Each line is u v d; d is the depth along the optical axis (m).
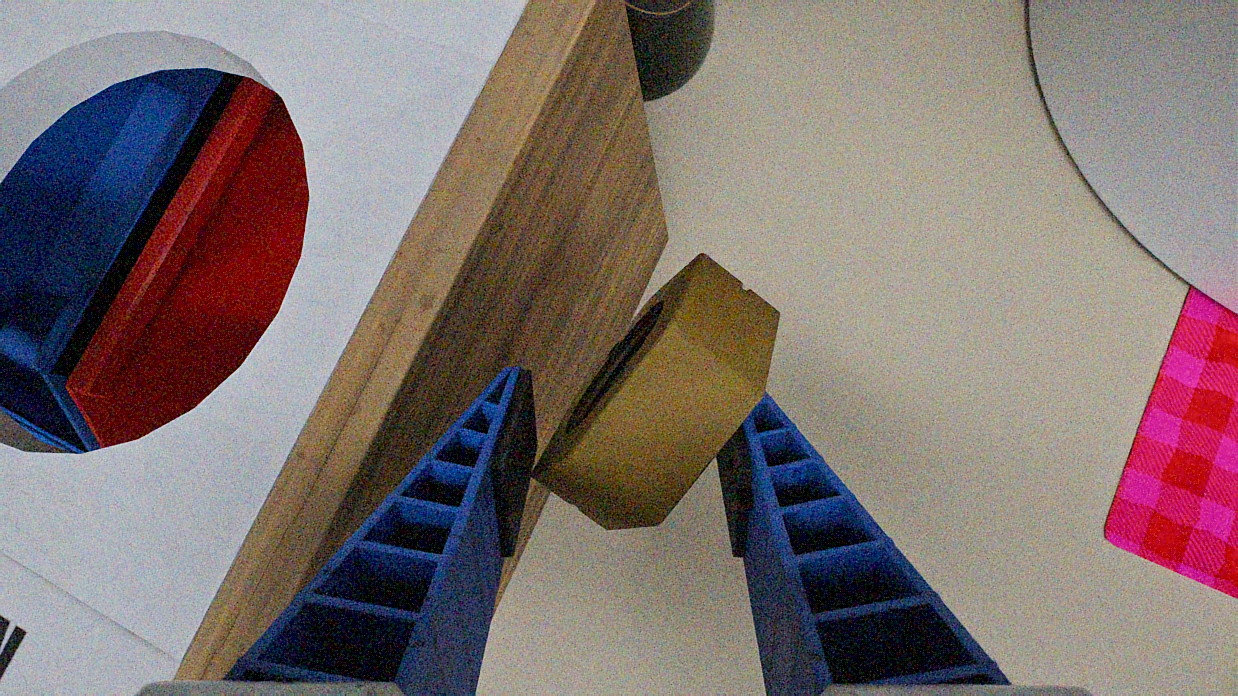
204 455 0.119
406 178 0.125
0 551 0.121
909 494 0.232
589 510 0.129
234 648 0.111
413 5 0.132
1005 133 0.253
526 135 0.124
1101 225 0.241
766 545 0.095
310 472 0.116
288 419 0.118
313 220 0.125
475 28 0.129
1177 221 0.214
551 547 0.244
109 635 0.114
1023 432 0.231
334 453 0.116
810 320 0.248
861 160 0.258
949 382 0.237
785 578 0.083
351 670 0.084
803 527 0.095
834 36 0.269
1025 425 0.231
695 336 0.108
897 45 0.265
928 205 0.251
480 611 0.100
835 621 0.076
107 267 0.201
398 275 0.121
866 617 0.077
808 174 0.259
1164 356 0.230
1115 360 0.232
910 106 0.259
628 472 0.110
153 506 0.118
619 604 0.237
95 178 0.291
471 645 0.095
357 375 0.118
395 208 0.124
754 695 0.225
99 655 0.114
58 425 0.247
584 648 0.235
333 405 0.118
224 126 0.206
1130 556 0.220
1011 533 0.225
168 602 0.114
